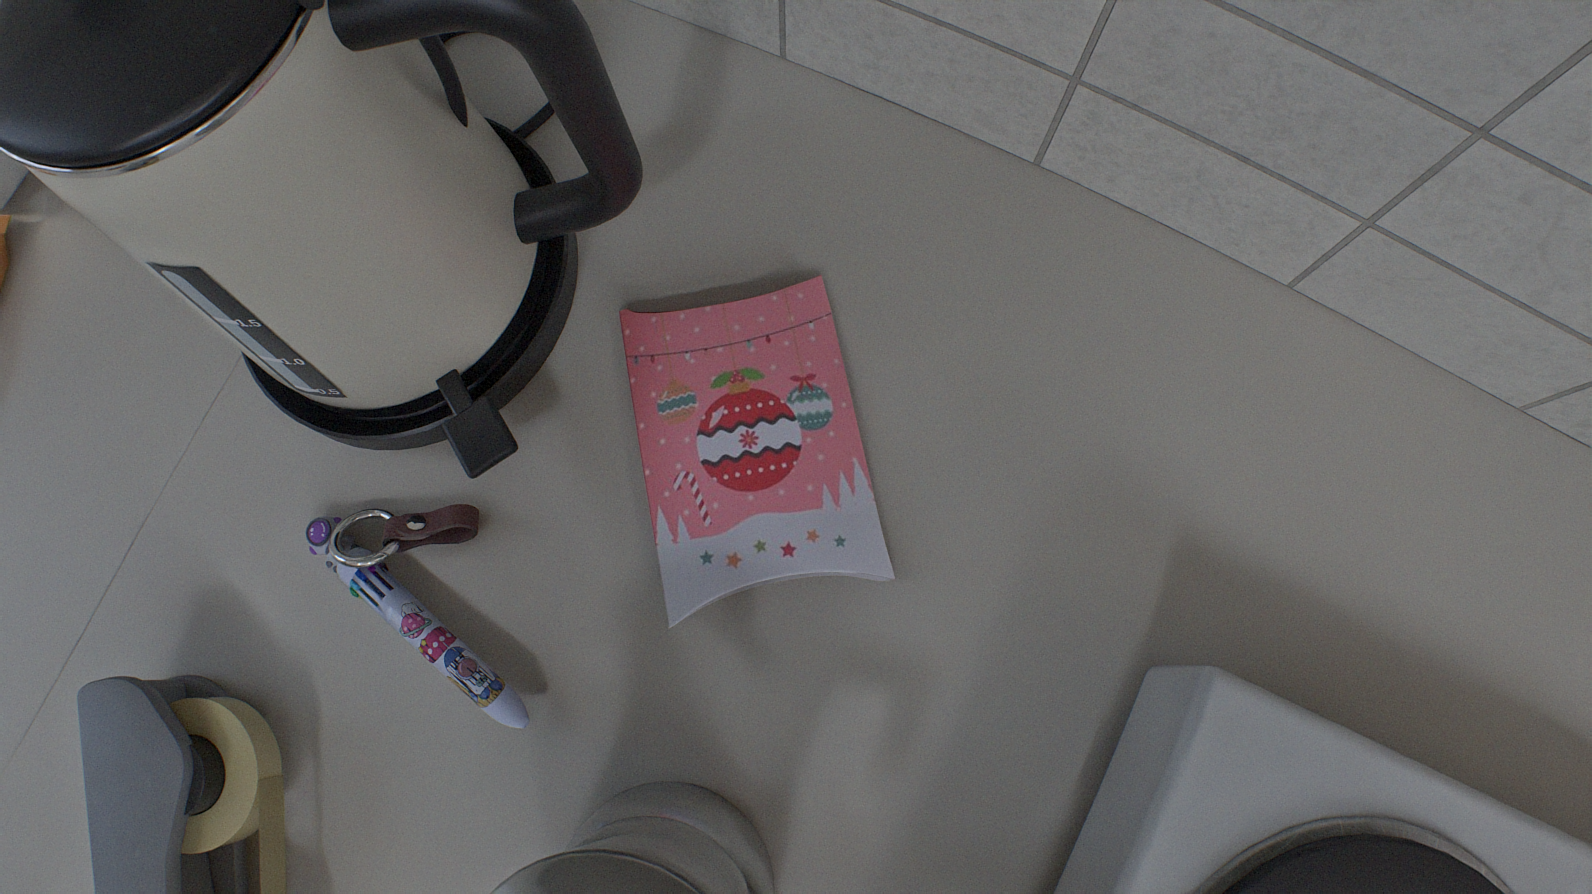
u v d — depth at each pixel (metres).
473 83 0.460
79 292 0.429
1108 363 0.420
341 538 0.381
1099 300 0.428
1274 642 0.386
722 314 0.402
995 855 0.363
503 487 0.403
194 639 0.383
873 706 0.379
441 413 0.391
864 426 0.411
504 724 0.357
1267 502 0.403
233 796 0.329
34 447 0.406
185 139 0.212
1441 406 0.416
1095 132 0.400
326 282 0.288
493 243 0.354
